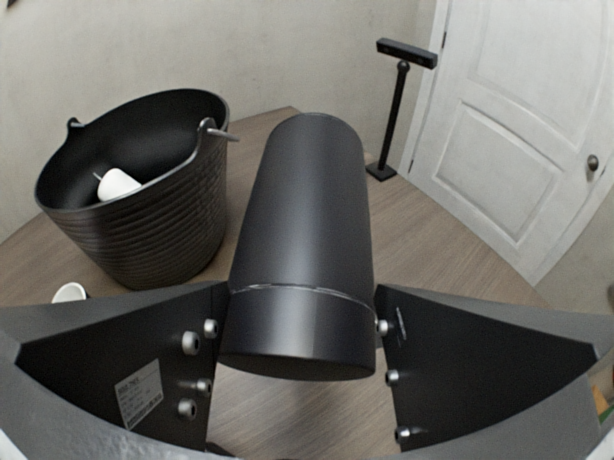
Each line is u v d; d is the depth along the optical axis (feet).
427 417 0.176
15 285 1.112
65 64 1.296
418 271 1.507
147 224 0.893
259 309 0.323
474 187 4.040
